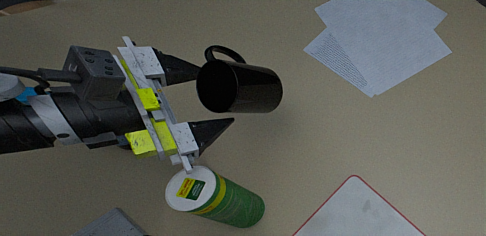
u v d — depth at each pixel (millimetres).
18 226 669
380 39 828
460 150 717
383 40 827
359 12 859
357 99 765
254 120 745
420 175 696
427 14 857
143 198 682
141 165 707
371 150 717
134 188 689
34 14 839
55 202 683
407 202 674
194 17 853
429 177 694
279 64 801
